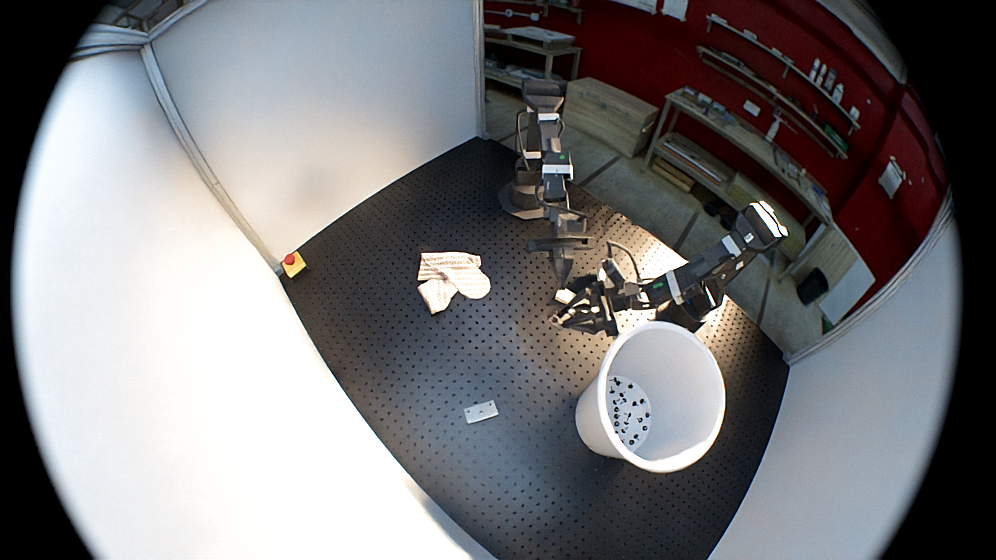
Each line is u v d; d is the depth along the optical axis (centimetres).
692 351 50.5
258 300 52.2
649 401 67.5
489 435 65.3
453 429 66.1
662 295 56.1
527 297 84.4
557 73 291.5
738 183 176.8
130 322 11.1
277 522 14.5
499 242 94.7
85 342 5.0
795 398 55.3
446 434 65.4
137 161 17.5
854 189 96.9
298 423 33.2
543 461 61.7
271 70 50.1
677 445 46.8
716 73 162.3
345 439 44.9
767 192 190.6
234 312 36.1
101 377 5.7
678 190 232.5
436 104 100.6
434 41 79.2
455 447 63.8
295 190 81.2
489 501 57.0
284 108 61.0
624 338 49.8
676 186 235.5
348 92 72.8
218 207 56.0
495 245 94.1
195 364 18.7
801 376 57.9
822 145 111.6
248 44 39.6
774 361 69.7
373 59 70.3
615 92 239.6
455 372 73.5
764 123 154.8
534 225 98.5
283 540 13.3
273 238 84.6
